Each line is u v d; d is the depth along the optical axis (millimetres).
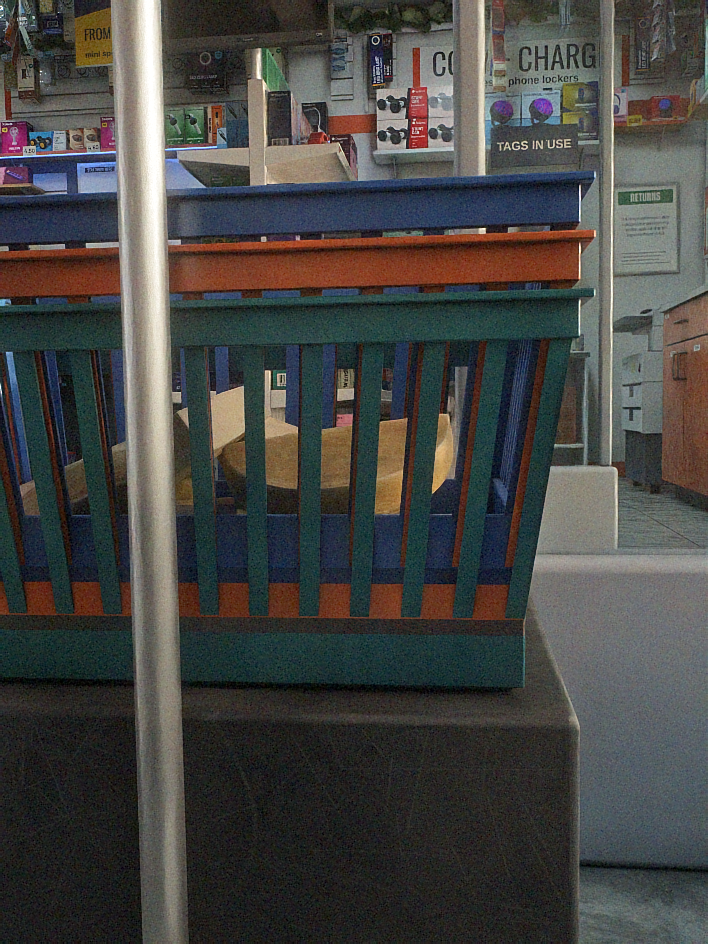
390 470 507
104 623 492
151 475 424
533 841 442
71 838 469
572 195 425
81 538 490
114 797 465
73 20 5290
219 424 541
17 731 468
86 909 471
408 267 436
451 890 448
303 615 479
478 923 448
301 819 454
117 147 418
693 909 819
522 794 441
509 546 463
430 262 434
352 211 437
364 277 438
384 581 473
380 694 476
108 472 478
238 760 456
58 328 458
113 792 465
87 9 4623
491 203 429
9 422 689
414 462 454
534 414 447
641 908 822
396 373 715
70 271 455
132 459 425
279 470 520
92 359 465
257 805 456
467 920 449
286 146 2510
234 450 545
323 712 452
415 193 433
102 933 471
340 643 478
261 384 454
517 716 441
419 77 5696
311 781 452
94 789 466
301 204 439
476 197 430
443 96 5483
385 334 439
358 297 434
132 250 416
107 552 483
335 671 480
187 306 443
